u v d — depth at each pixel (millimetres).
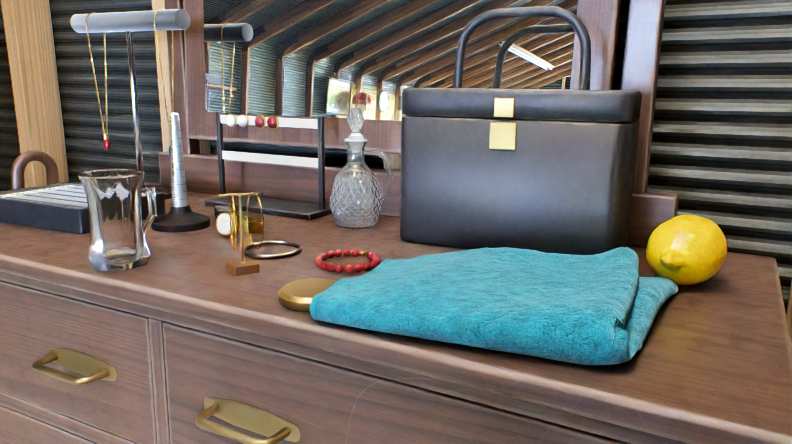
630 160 718
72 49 1502
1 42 1629
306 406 585
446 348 498
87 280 677
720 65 874
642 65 782
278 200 1061
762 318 575
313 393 578
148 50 1385
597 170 704
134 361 693
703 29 881
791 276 881
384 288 555
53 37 1525
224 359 625
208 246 798
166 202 1083
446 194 789
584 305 476
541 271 597
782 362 484
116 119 1477
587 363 462
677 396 428
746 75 867
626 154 696
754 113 866
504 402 486
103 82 1476
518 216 753
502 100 732
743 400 425
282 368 590
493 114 743
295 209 987
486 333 480
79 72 1514
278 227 907
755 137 871
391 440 545
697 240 629
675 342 518
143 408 701
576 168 713
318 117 957
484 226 775
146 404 697
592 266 605
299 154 1249
